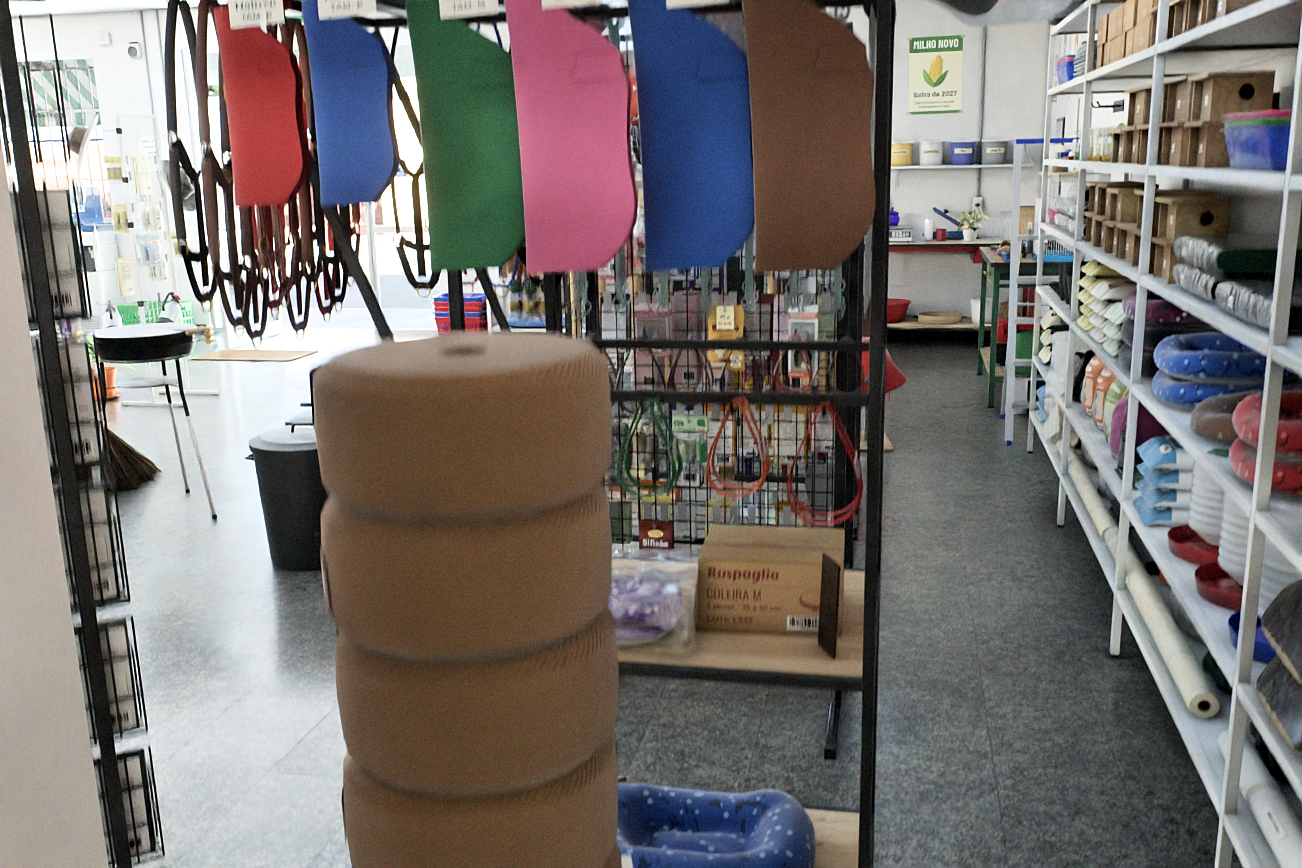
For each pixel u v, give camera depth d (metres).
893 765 3.097
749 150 1.688
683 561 2.534
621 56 1.679
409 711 0.950
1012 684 3.550
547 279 2.437
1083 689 3.508
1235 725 2.379
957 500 5.420
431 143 1.783
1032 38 9.334
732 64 1.670
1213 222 3.141
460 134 1.769
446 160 1.781
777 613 2.132
